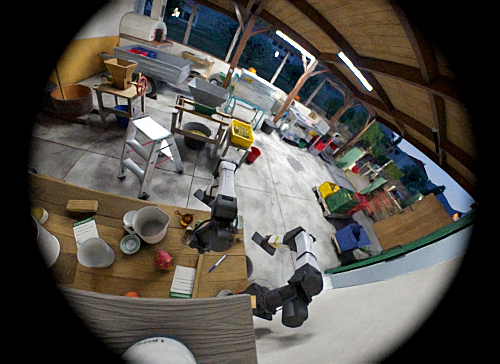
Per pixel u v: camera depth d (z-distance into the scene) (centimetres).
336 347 18.4
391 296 33.1
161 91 301.6
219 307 14.7
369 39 136.6
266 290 40.3
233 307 15.3
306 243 47.5
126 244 53.8
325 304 50.9
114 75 129.8
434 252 92.9
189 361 7.0
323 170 458.6
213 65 433.4
